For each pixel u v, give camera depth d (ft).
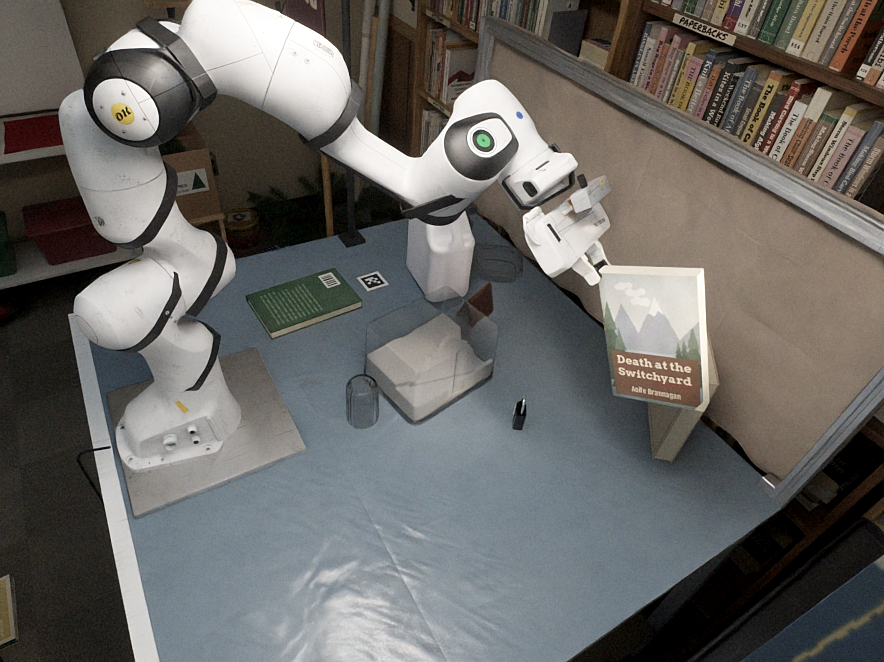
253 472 3.471
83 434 6.895
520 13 5.034
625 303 2.696
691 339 2.572
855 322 3.035
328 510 3.344
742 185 3.364
